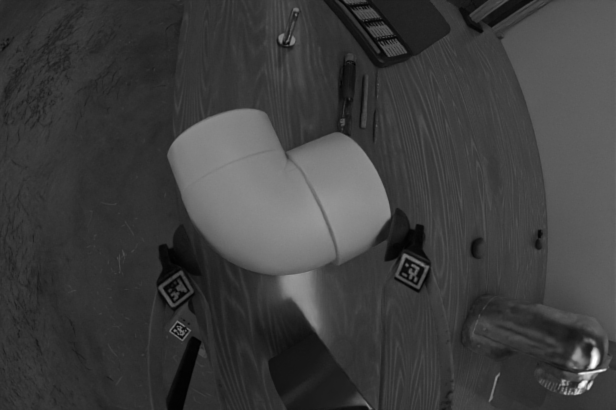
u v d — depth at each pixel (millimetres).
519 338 192
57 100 674
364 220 146
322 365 151
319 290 236
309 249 147
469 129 316
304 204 143
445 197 289
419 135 283
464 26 360
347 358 239
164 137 835
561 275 347
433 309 109
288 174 152
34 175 630
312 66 251
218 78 222
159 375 76
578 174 299
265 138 153
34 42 572
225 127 137
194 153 135
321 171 144
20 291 550
